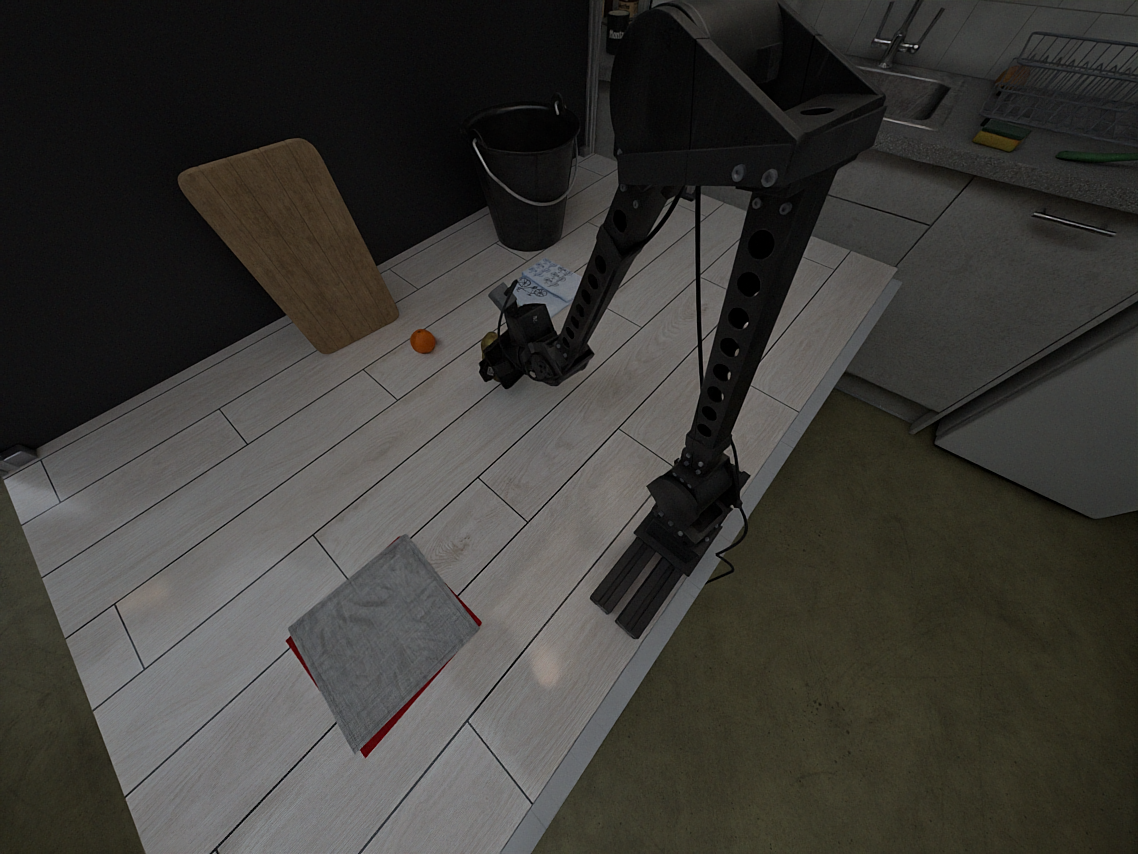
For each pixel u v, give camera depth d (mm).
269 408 794
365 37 757
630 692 532
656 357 861
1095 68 986
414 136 928
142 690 537
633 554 590
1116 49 1035
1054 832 962
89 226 635
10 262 599
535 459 725
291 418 780
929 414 1516
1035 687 1119
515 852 451
